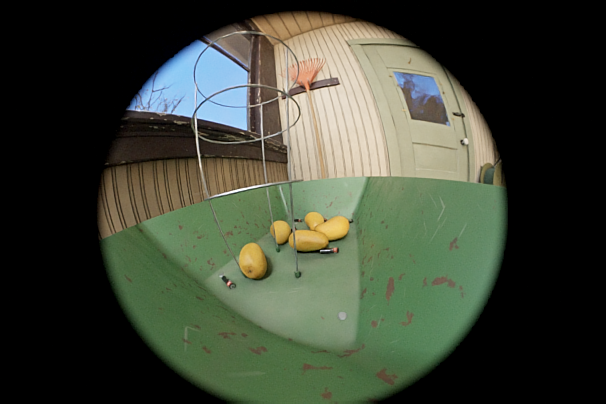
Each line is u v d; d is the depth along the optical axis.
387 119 0.547
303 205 0.640
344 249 0.317
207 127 0.269
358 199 0.537
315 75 0.541
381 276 0.136
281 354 0.057
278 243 0.381
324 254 0.311
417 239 0.095
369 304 0.121
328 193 0.599
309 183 0.646
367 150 0.711
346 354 0.066
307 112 0.750
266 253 0.348
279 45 0.455
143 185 0.135
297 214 0.646
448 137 0.361
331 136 0.766
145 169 0.132
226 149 0.407
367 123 0.632
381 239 0.193
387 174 0.707
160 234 0.156
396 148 0.602
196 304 0.078
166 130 0.148
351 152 0.759
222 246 0.306
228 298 0.174
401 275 0.096
